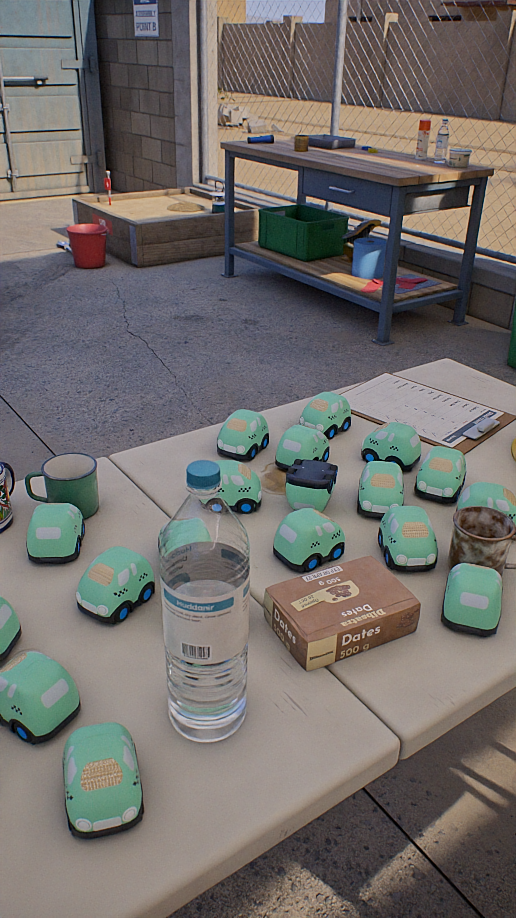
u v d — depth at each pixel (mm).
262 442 1349
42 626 945
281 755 781
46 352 3771
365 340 4015
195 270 5172
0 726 807
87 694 849
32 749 782
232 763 772
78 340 3930
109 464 1309
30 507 1184
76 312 4330
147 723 815
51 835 698
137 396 3328
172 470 1295
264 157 4334
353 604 923
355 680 876
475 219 3982
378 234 4927
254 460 1331
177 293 4694
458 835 1506
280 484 1261
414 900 1390
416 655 914
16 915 634
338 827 1516
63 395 3322
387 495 1151
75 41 6984
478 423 1453
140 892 653
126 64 6956
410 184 3589
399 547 1038
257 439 1329
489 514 1063
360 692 861
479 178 3872
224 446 1322
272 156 4271
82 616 963
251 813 722
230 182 4752
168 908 667
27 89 6930
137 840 695
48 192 7400
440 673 888
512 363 3710
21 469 2746
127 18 6706
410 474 1299
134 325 4153
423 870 1441
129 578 947
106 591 932
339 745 794
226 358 3748
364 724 819
